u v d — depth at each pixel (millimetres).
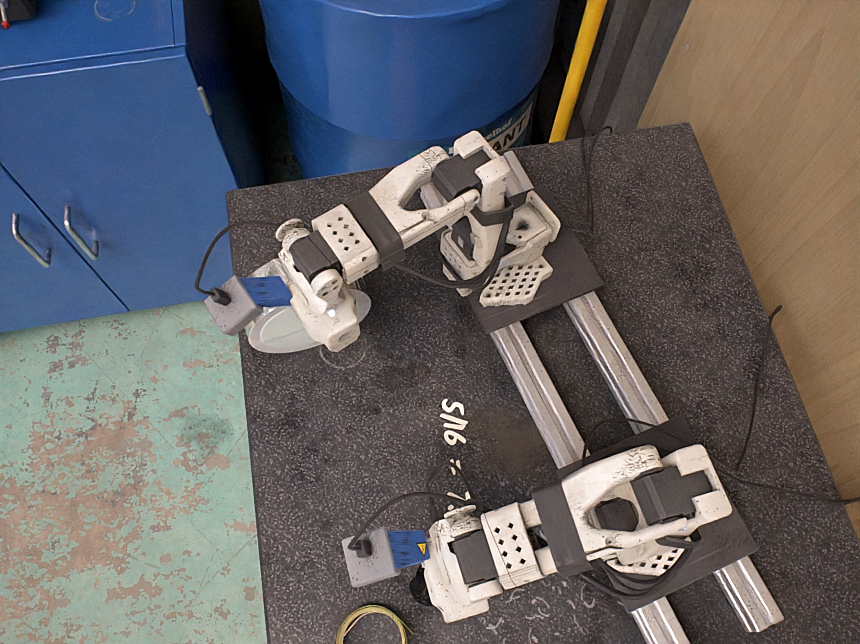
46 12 1114
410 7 1119
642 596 526
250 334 751
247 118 1747
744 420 810
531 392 788
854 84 731
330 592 737
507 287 812
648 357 838
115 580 1606
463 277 744
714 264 886
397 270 880
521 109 1452
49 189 1310
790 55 822
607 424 807
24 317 1717
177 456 1714
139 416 1751
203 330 1839
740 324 855
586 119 1969
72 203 1359
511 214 641
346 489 777
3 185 1278
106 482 1689
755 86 898
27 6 1071
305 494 775
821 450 800
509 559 506
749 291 872
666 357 839
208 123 1229
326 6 1108
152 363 1804
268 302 612
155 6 1121
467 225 713
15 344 1821
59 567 1616
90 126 1185
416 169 601
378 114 1313
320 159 1549
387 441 798
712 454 795
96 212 1397
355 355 837
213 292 586
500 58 1244
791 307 899
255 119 1936
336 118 1365
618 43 1693
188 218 1471
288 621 726
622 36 1665
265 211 911
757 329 853
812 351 872
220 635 1564
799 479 785
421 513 768
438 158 606
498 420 807
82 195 1343
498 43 1205
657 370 832
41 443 1724
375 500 773
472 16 1111
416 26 1108
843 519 769
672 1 1410
